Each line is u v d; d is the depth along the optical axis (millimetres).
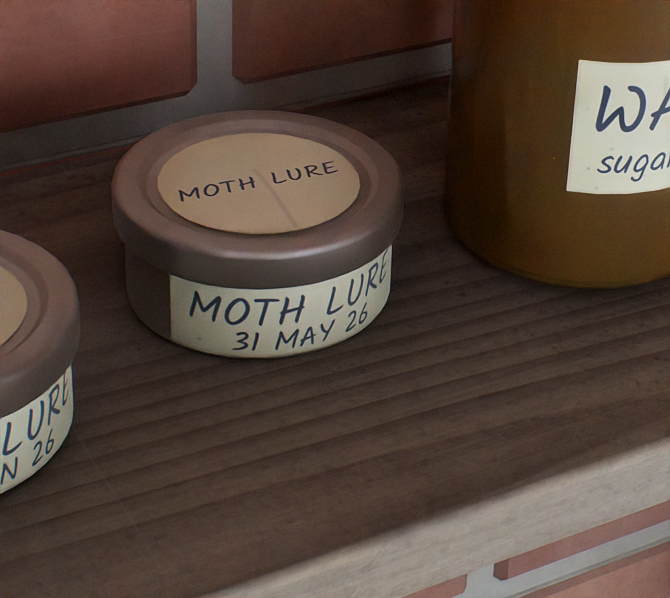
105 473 472
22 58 575
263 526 460
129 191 517
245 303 506
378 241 517
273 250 498
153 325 522
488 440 496
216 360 516
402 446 491
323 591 455
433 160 617
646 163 536
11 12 567
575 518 494
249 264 498
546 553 813
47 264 484
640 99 525
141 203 513
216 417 495
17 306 471
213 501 467
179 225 505
